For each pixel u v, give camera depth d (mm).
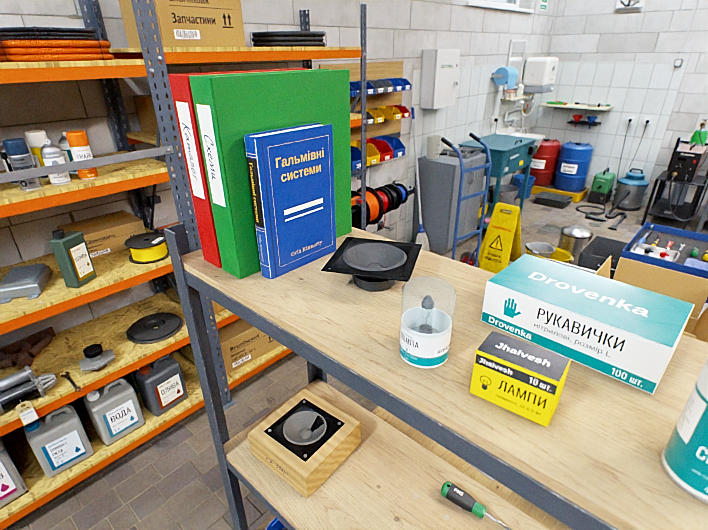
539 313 540
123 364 1887
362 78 2430
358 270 649
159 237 1928
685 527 346
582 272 599
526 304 549
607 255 3267
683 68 4654
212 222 723
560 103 5359
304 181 711
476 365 462
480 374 464
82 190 1558
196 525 1811
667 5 4563
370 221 3381
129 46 1846
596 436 427
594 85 5260
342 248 721
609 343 491
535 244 3687
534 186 5773
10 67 1310
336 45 2875
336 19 2809
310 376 1244
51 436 1792
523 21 4708
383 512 898
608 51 5048
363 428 1098
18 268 1709
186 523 1819
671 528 345
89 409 1924
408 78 3541
